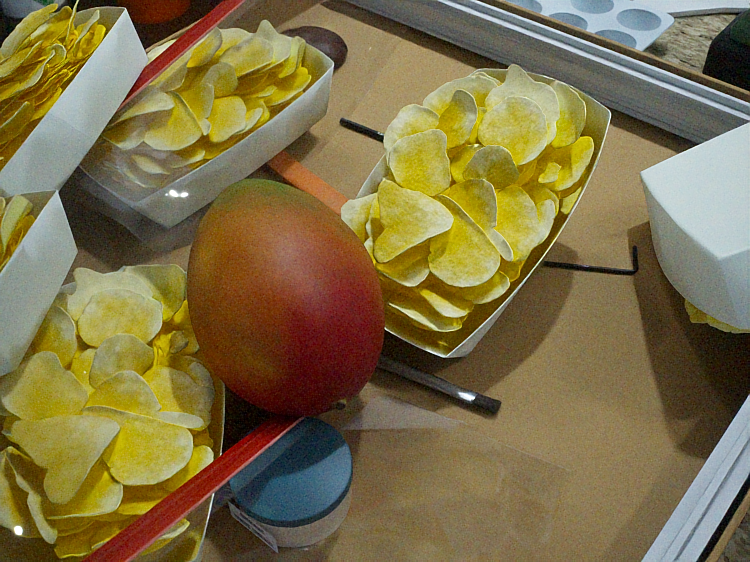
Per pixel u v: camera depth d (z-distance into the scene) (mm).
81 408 444
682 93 662
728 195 513
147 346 472
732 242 465
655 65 692
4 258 463
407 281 515
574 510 466
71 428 430
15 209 460
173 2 2612
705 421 504
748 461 437
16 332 442
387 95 738
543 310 566
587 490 475
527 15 745
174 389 468
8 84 543
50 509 415
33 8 2305
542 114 537
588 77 713
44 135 523
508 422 507
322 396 444
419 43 795
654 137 692
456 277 507
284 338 424
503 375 530
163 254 609
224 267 438
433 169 535
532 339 550
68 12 603
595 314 563
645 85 683
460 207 522
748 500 417
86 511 413
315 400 445
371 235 532
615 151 680
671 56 782
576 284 582
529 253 509
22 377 453
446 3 762
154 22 2630
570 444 495
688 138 680
